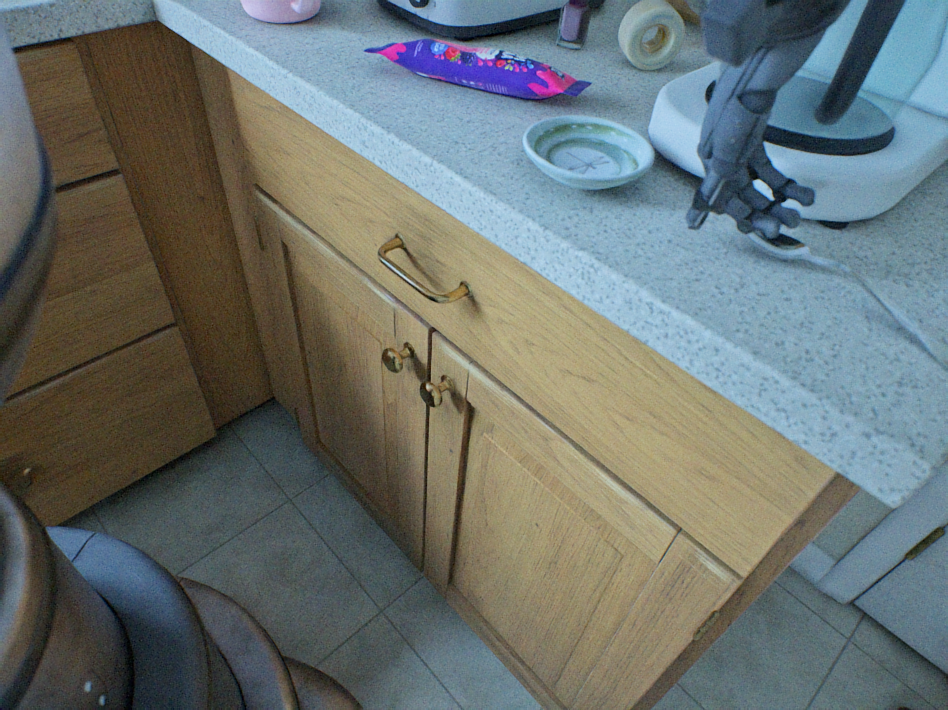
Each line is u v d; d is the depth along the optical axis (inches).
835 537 45.33
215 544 47.71
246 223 38.70
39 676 12.49
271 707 22.86
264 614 44.30
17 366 8.00
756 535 17.79
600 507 22.96
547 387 21.94
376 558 47.69
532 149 17.66
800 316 14.73
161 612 18.21
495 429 26.51
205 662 18.08
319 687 31.92
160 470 51.91
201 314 42.98
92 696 14.56
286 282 36.08
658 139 19.17
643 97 22.88
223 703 19.39
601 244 16.29
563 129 19.32
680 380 17.20
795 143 17.07
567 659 31.52
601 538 23.96
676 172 19.16
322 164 26.48
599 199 17.81
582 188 18.01
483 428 27.04
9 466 38.46
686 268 15.78
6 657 11.52
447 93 22.12
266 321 44.89
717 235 16.90
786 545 18.18
